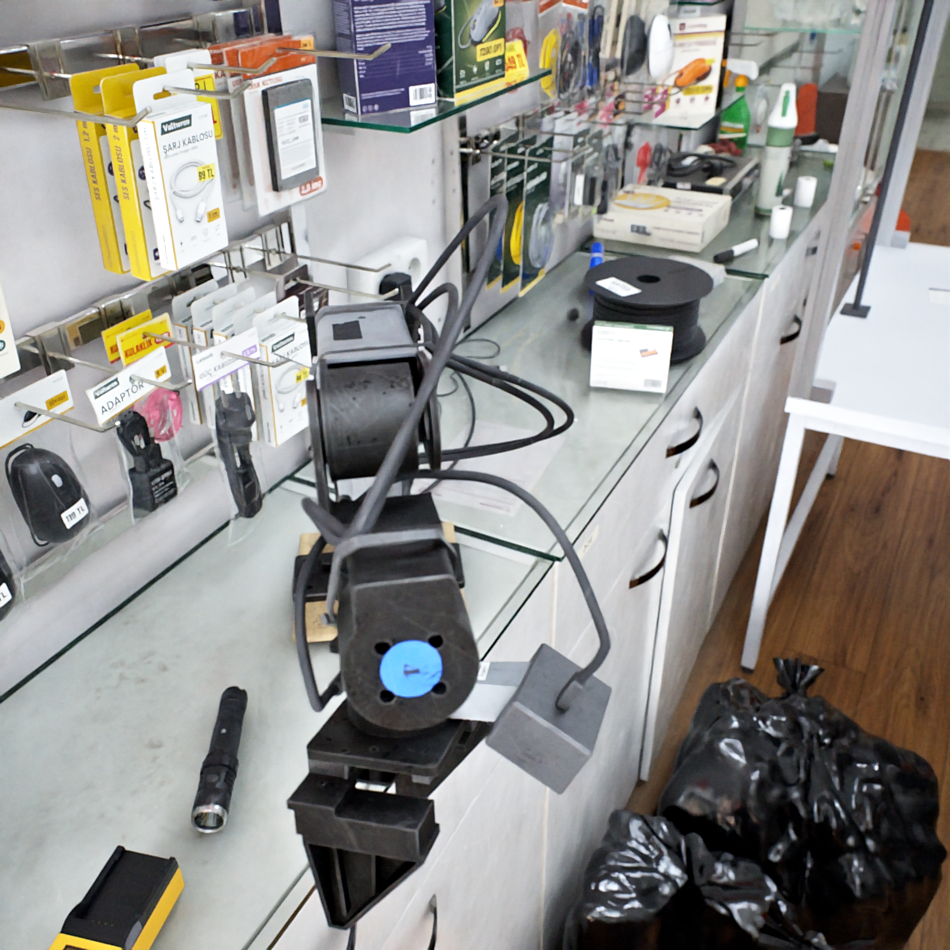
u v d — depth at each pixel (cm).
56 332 87.4
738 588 252.9
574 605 119.0
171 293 99.1
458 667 39.6
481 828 109.0
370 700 39.5
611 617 138.7
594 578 124.4
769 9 278.8
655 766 203.4
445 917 105.4
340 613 42.4
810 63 384.7
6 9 78.1
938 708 216.2
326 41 114.4
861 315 214.7
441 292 54.8
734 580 255.8
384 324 59.6
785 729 168.0
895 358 197.6
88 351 94.1
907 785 167.4
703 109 210.3
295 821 46.2
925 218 510.8
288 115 93.7
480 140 149.6
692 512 166.3
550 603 110.9
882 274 237.9
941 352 199.5
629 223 195.5
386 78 106.3
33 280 86.6
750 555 264.9
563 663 50.0
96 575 102.9
